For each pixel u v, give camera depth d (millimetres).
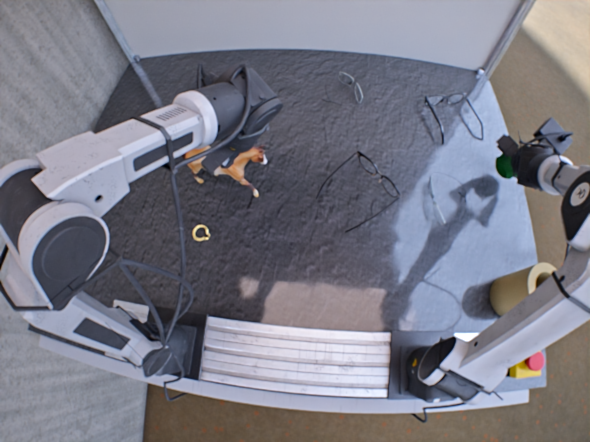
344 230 610
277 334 506
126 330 293
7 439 448
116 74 857
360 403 486
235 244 605
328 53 820
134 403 1061
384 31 733
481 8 593
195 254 600
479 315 532
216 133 263
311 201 636
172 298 566
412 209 622
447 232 600
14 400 494
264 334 507
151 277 583
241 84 289
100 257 183
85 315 216
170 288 574
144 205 647
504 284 502
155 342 353
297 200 638
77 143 175
